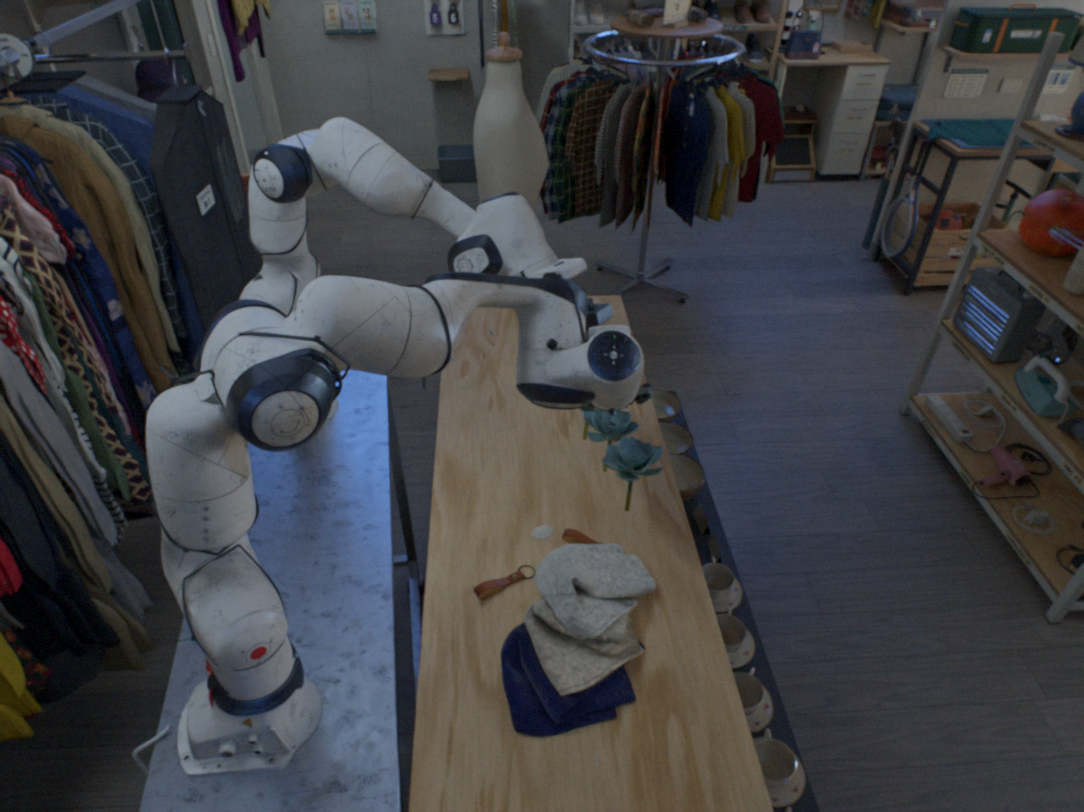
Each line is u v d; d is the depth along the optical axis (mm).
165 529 838
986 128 3861
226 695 1037
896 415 3342
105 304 1842
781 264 4520
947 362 3673
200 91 2050
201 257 2034
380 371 844
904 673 2313
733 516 2857
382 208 1272
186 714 1154
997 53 3622
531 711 1150
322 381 758
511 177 2080
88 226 1847
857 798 2011
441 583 1379
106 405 1789
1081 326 2274
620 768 1102
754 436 3234
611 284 4332
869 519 2837
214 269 2127
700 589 1363
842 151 5428
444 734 1146
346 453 1654
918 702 2234
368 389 1845
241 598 875
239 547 950
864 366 3651
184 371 2329
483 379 1894
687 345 3811
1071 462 2336
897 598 2541
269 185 1274
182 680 1209
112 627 1767
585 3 5161
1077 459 2336
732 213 3581
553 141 3475
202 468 785
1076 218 2457
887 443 3189
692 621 1308
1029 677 2294
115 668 1886
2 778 2067
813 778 2057
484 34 5259
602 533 1475
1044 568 2487
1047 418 2501
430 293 860
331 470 1610
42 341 1545
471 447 1685
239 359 752
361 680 1208
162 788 1069
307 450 1663
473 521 1503
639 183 3490
